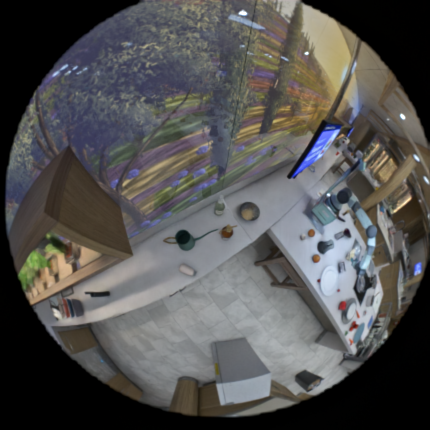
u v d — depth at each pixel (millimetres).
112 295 513
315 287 672
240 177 924
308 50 201
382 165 2420
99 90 121
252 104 433
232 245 829
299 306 1248
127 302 520
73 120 118
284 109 552
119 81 140
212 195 880
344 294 594
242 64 254
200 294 1331
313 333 923
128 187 410
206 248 802
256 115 501
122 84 151
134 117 245
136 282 612
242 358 583
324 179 2805
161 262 715
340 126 596
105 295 460
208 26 101
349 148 2415
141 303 543
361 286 585
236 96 367
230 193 1037
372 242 419
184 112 327
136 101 213
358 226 1808
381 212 1224
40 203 60
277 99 464
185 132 392
